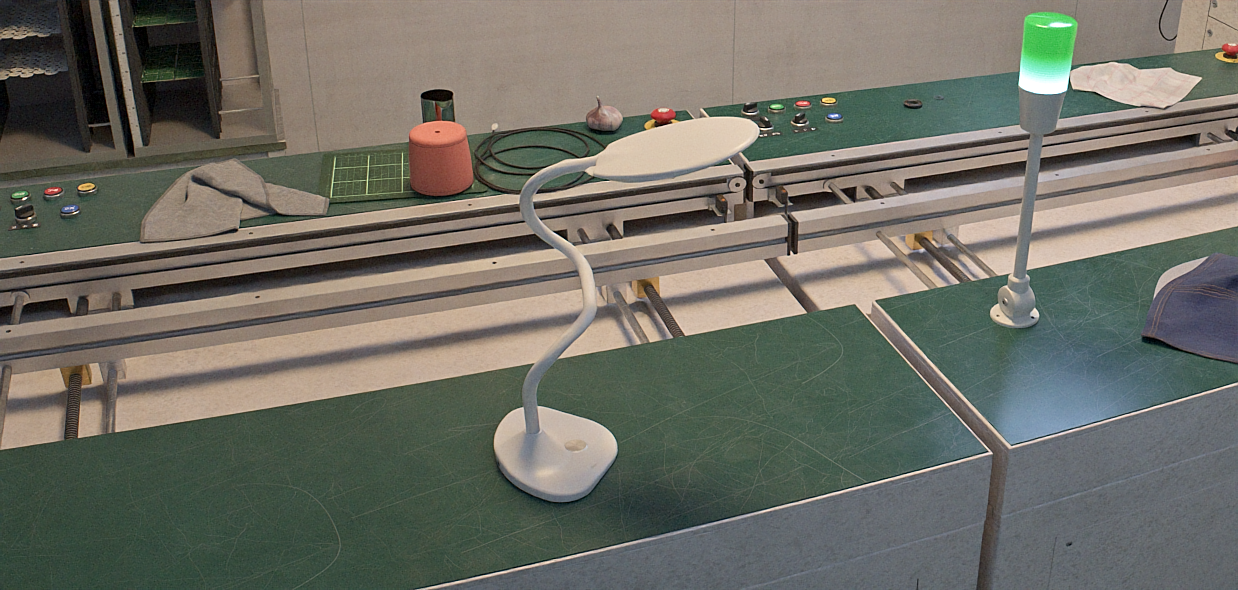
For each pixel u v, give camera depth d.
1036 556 1.554
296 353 1.585
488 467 1.291
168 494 1.158
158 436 1.235
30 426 1.346
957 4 4.193
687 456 1.360
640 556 1.231
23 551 1.040
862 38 4.055
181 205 1.686
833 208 1.951
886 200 1.996
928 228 2.033
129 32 2.591
